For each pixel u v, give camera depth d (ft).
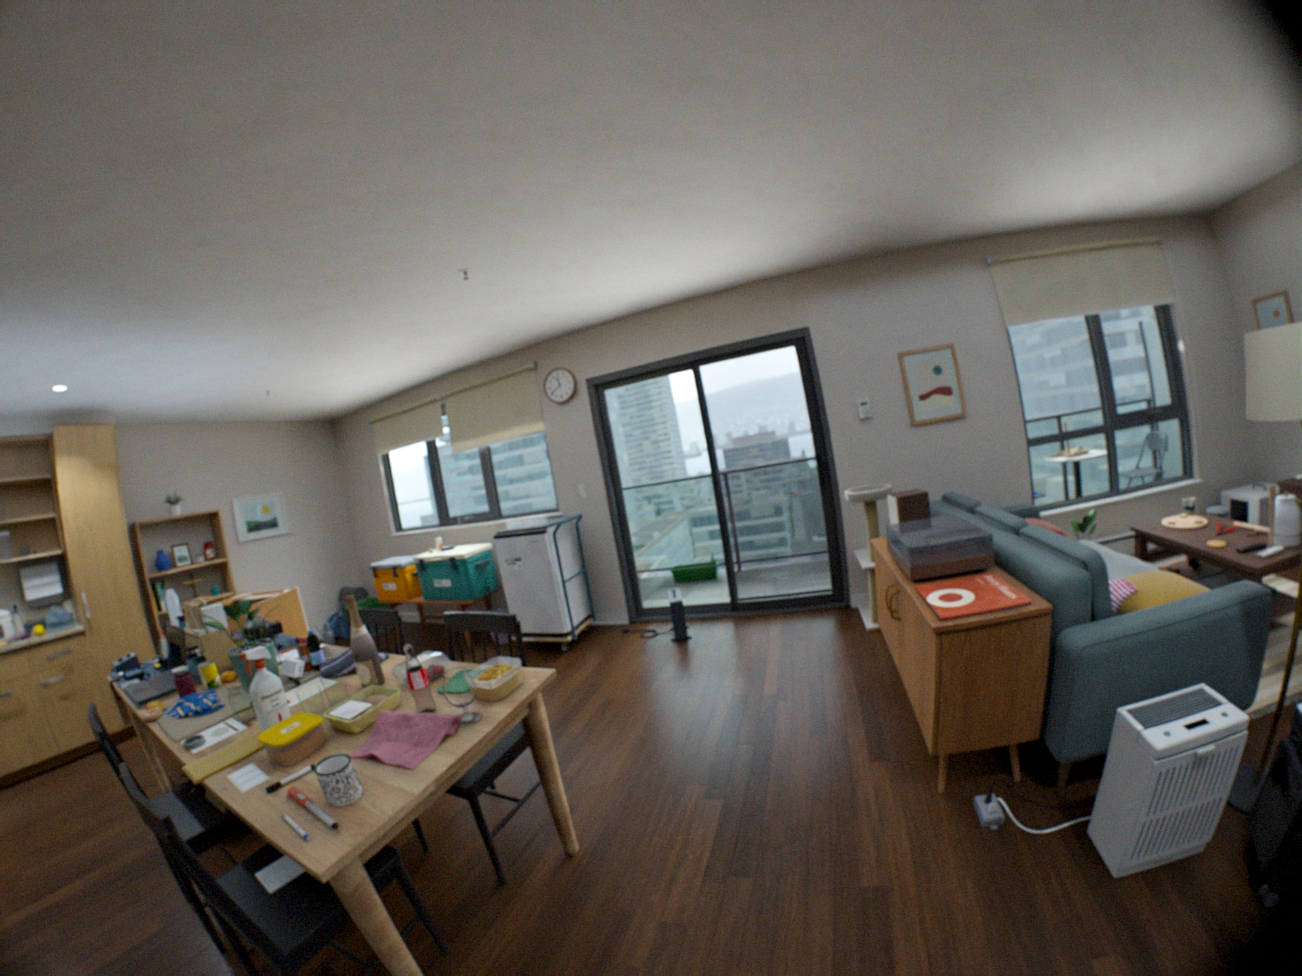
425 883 3.904
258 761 2.888
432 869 4.139
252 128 2.902
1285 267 3.200
